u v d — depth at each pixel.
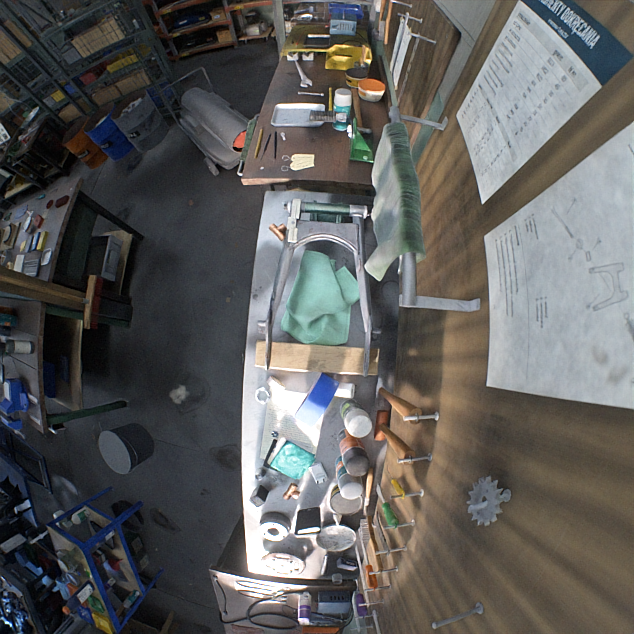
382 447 0.780
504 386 0.270
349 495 0.580
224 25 1.891
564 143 0.135
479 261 0.356
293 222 0.707
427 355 0.551
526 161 0.207
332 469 0.772
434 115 0.494
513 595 0.104
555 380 0.179
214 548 1.464
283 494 0.761
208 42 1.965
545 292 0.207
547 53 0.101
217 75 2.011
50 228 0.860
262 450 0.780
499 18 0.133
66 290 0.972
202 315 1.687
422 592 0.263
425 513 0.394
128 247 1.587
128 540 1.268
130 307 1.660
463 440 0.345
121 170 1.857
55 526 0.698
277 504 0.755
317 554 0.724
